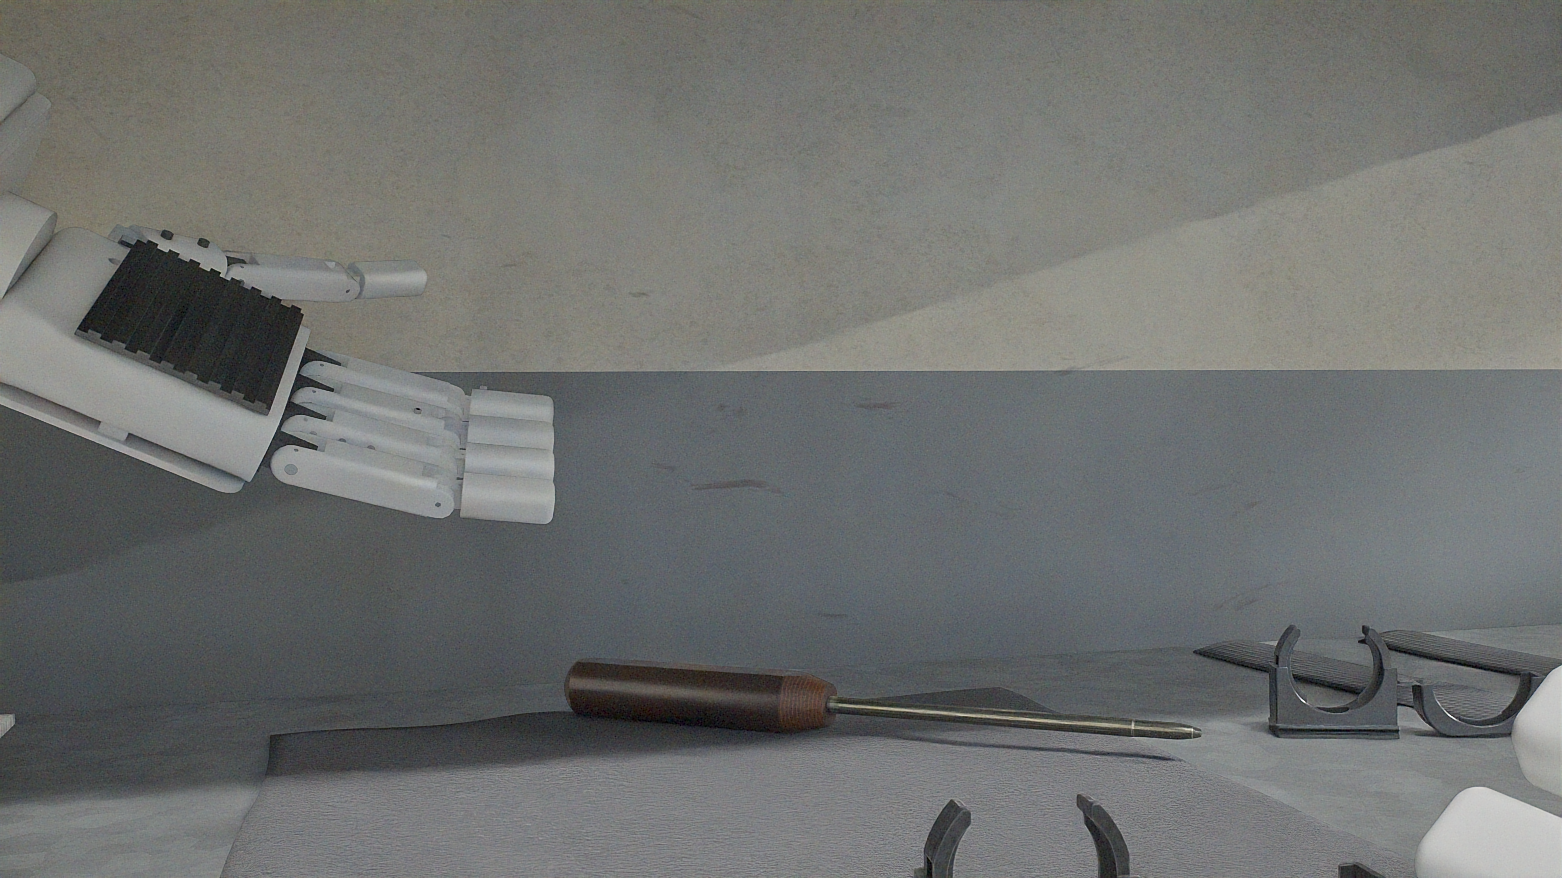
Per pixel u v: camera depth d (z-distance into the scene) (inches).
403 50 27.84
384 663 27.68
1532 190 34.67
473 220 28.16
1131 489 31.84
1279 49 32.88
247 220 27.08
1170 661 29.14
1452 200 34.08
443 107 28.03
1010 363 31.10
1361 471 33.38
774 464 29.72
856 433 30.18
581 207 28.71
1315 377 33.07
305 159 27.36
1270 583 32.74
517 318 28.37
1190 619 32.20
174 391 16.87
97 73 26.42
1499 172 34.43
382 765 20.60
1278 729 21.73
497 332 28.27
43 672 26.12
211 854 16.38
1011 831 16.73
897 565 30.40
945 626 30.68
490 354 28.23
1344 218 33.30
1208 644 32.31
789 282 29.82
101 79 26.43
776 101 29.77
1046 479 31.31
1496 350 34.38
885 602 30.33
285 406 18.18
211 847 16.66
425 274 23.11
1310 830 16.52
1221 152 32.47
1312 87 33.10
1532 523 34.62
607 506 28.81
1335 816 17.28
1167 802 17.78
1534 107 34.70
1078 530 31.50
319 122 27.42
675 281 29.20
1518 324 34.55
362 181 27.62
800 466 29.86
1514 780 18.89
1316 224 33.10
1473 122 34.24
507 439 19.54
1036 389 31.26
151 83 26.65
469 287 28.14
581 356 28.70
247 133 27.09
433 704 25.58
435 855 16.13
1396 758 20.26
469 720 24.06
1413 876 14.80
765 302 29.69
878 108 30.35
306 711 25.08
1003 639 31.02
